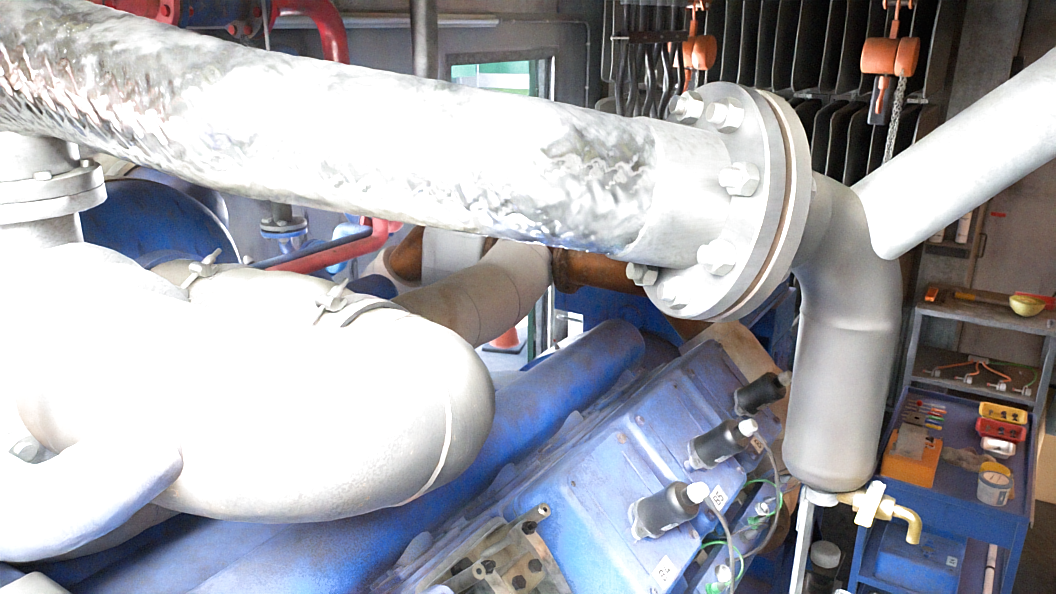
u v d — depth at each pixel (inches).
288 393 21.91
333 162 21.85
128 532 44.23
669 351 106.62
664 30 112.28
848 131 166.65
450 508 47.52
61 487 19.23
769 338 130.05
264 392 21.74
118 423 20.85
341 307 30.85
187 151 21.98
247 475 21.59
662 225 23.59
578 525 44.88
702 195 23.61
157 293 27.13
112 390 21.98
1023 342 197.10
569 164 22.24
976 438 107.72
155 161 22.93
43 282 25.17
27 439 24.50
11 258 26.17
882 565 101.85
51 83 22.60
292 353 22.65
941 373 165.04
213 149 21.75
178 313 23.60
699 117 26.13
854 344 28.34
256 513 22.47
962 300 163.68
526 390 56.69
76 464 19.63
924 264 175.61
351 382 22.94
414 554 44.56
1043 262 189.94
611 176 22.71
